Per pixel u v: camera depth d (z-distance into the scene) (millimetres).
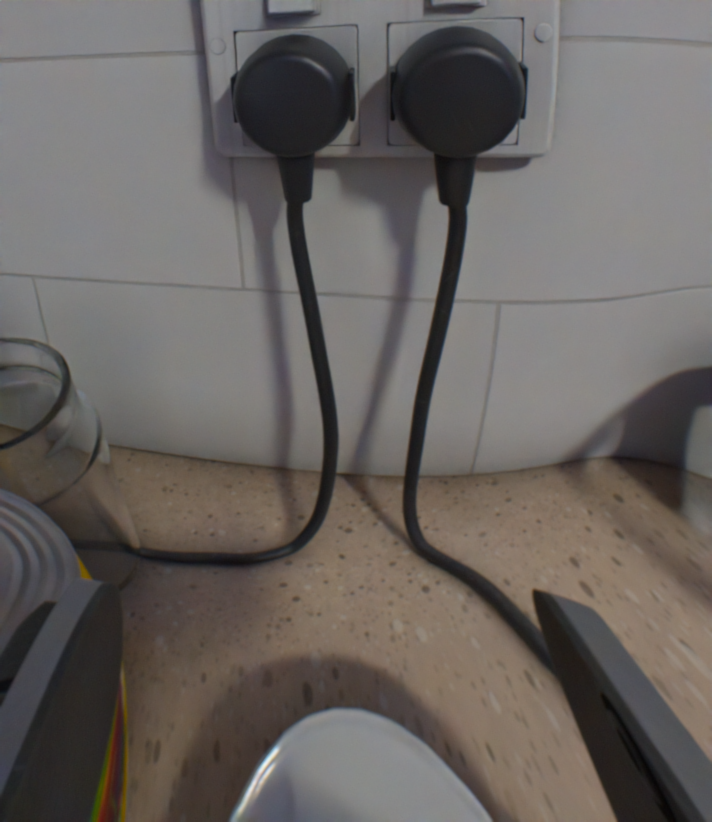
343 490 260
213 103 215
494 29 184
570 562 197
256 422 270
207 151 231
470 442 247
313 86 180
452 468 254
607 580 194
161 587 207
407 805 148
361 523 238
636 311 210
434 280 226
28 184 256
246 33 203
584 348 221
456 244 195
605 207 202
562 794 164
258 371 260
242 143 217
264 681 171
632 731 67
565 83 192
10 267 274
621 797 75
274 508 254
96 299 268
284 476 272
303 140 187
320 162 222
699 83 178
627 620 187
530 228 211
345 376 250
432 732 165
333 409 220
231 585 208
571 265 211
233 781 161
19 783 61
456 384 239
